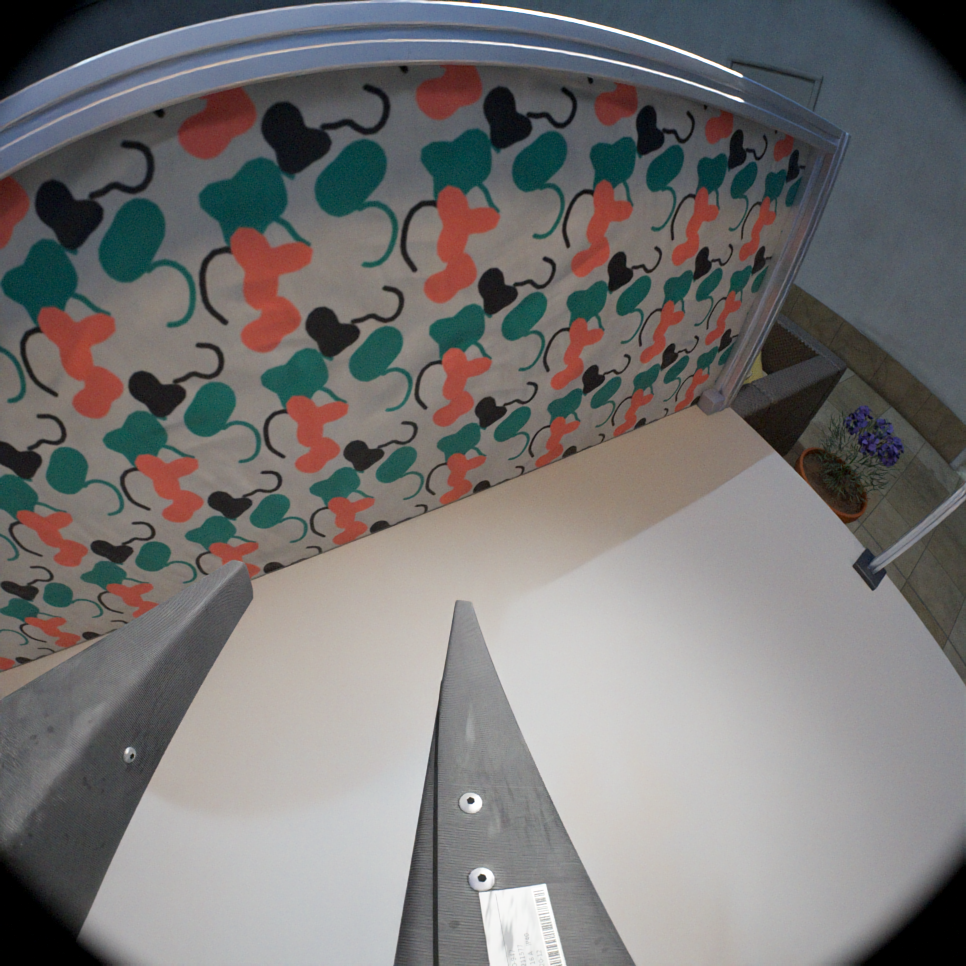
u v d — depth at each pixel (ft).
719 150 1.151
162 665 0.207
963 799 0.868
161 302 0.785
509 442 1.886
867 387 8.130
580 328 1.557
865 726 1.249
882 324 7.312
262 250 0.837
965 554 4.954
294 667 1.479
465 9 0.522
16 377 0.652
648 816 1.150
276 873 0.963
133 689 0.179
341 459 1.469
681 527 1.961
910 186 5.189
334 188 0.814
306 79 0.598
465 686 0.231
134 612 1.450
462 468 1.861
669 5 7.565
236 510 1.380
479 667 0.248
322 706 1.392
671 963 0.762
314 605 1.656
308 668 1.483
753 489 2.128
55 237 0.534
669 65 0.763
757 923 0.806
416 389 1.405
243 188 0.711
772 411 4.085
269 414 1.182
